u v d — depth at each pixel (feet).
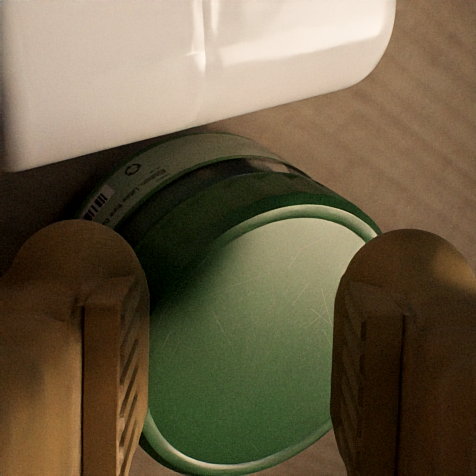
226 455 0.709
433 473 0.421
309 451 1.010
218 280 0.635
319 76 0.313
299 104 0.815
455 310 0.503
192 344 0.647
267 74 0.298
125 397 0.500
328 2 0.296
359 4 0.302
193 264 0.617
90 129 0.277
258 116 0.798
